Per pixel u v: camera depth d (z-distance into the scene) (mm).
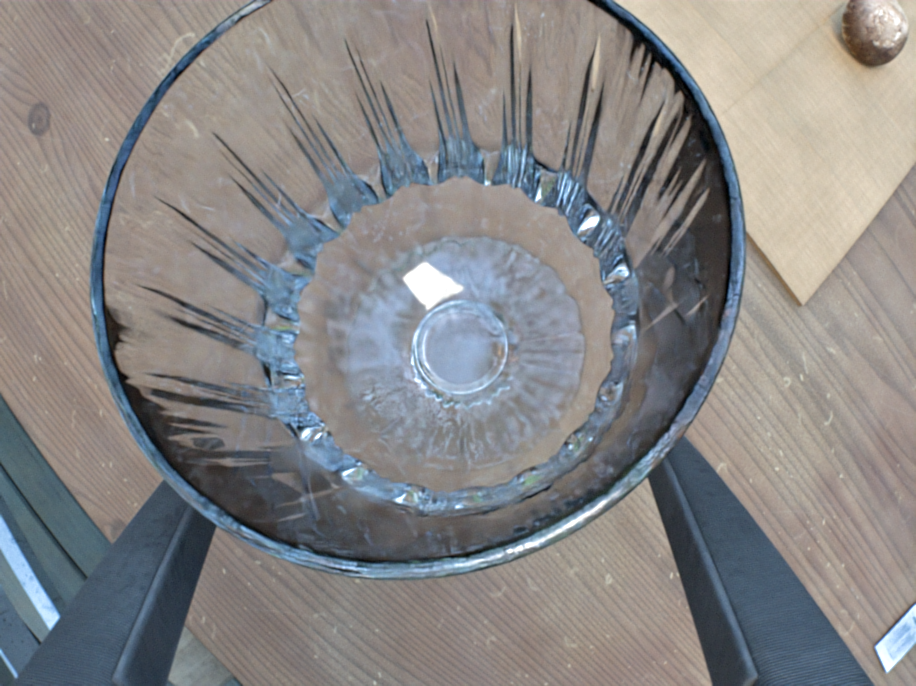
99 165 274
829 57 326
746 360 307
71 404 265
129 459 267
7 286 264
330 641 272
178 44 283
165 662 69
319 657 270
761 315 310
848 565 307
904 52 336
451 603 280
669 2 314
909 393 320
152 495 86
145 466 267
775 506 303
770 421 306
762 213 310
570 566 288
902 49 312
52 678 56
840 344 315
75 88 275
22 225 267
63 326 267
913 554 314
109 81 278
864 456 313
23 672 56
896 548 312
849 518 309
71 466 262
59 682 56
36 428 261
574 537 289
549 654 283
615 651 287
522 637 283
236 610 267
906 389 320
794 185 314
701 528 79
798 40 324
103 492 264
